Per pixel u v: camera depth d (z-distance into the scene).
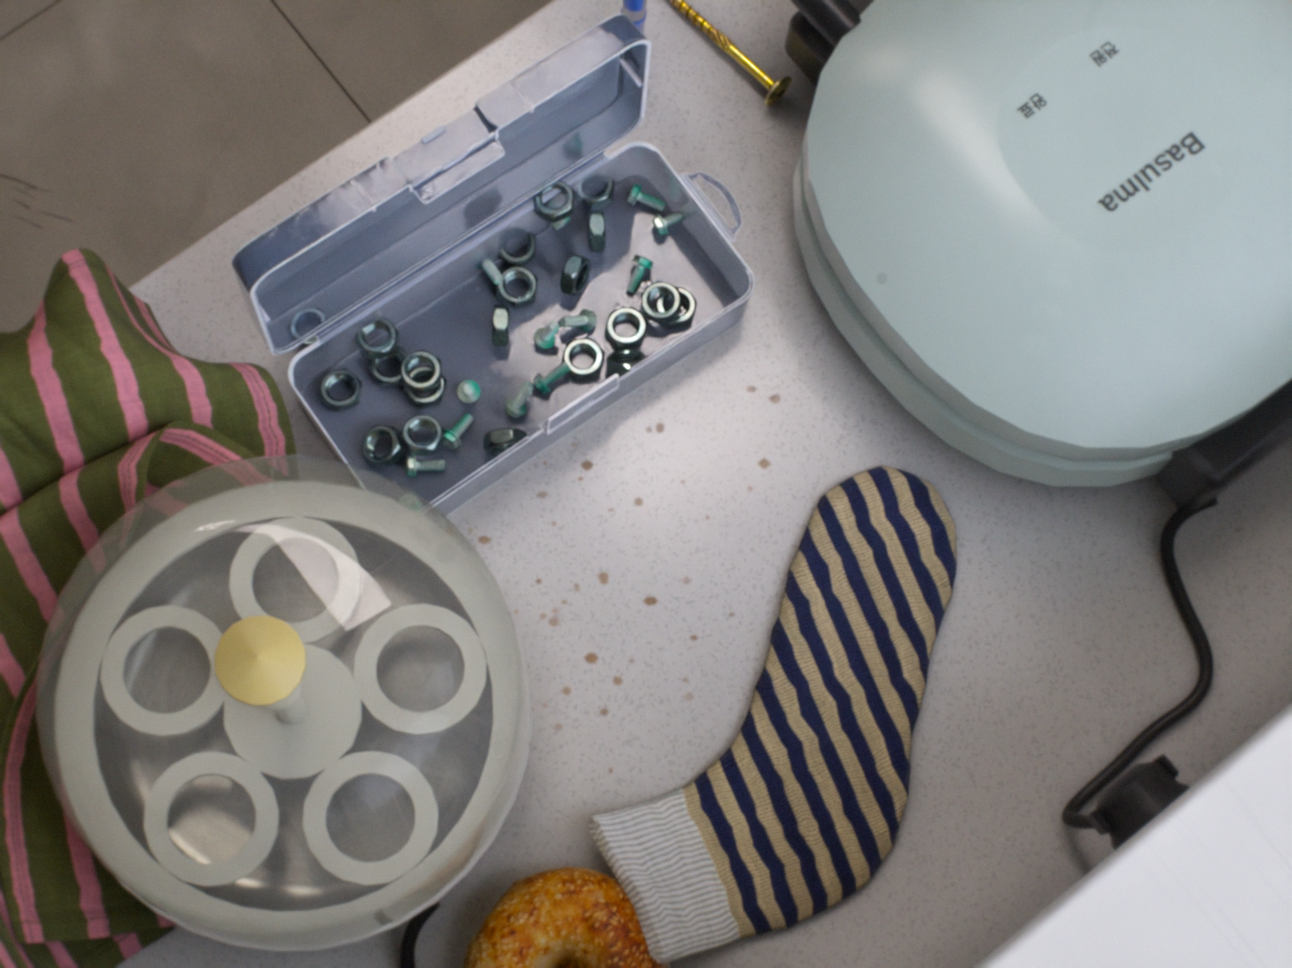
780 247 0.983
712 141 0.996
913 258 0.882
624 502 0.947
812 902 0.895
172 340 0.959
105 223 1.900
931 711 0.927
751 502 0.950
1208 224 0.880
